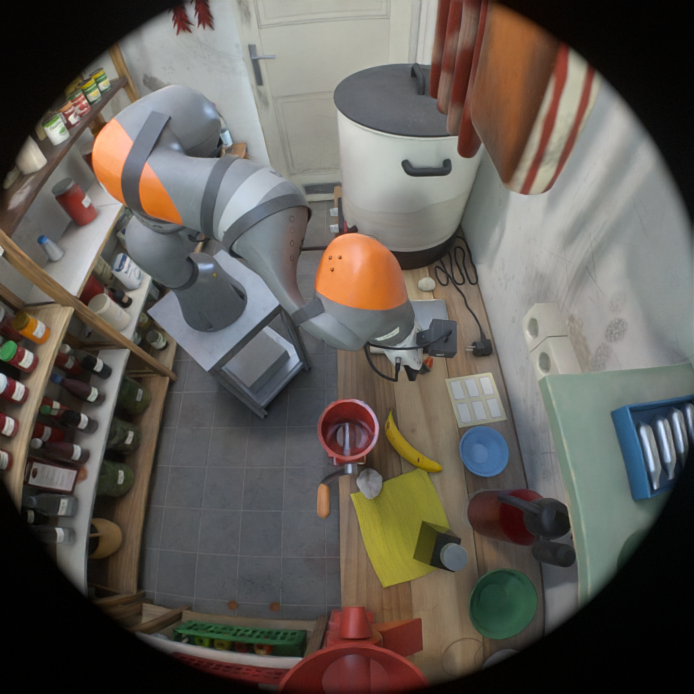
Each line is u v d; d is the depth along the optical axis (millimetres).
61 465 1031
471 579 591
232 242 431
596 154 426
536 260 631
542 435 627
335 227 992
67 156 1302
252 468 1540
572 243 513
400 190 720
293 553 1354
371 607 578
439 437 733
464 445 702
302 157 2091
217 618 1153
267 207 410
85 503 1060
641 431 249
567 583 497
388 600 583
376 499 676
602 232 439
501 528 485
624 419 258
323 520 1417
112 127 391
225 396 1723
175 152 415
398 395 785
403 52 1536
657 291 347
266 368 1518
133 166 391
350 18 1381
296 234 445
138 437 1495
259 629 1113
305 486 1491
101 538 1163
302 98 1751
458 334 856
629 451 249
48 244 1123
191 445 1604
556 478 572
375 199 770
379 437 740
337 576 1303
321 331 442
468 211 986
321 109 1811
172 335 1099
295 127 1902
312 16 1370
